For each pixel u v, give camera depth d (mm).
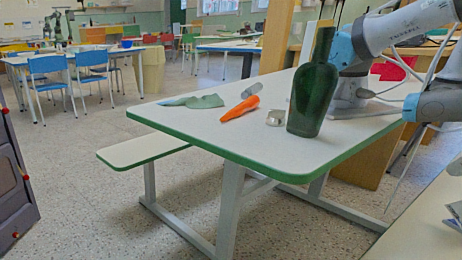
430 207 788
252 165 545
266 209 1441
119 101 3648
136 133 2552
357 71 711
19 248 1296
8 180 1241
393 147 1390
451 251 645
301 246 1199
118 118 2992
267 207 1456
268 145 595
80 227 1404
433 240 678
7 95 4429
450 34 571
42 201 1638
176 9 8598
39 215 1474
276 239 1245
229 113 743
